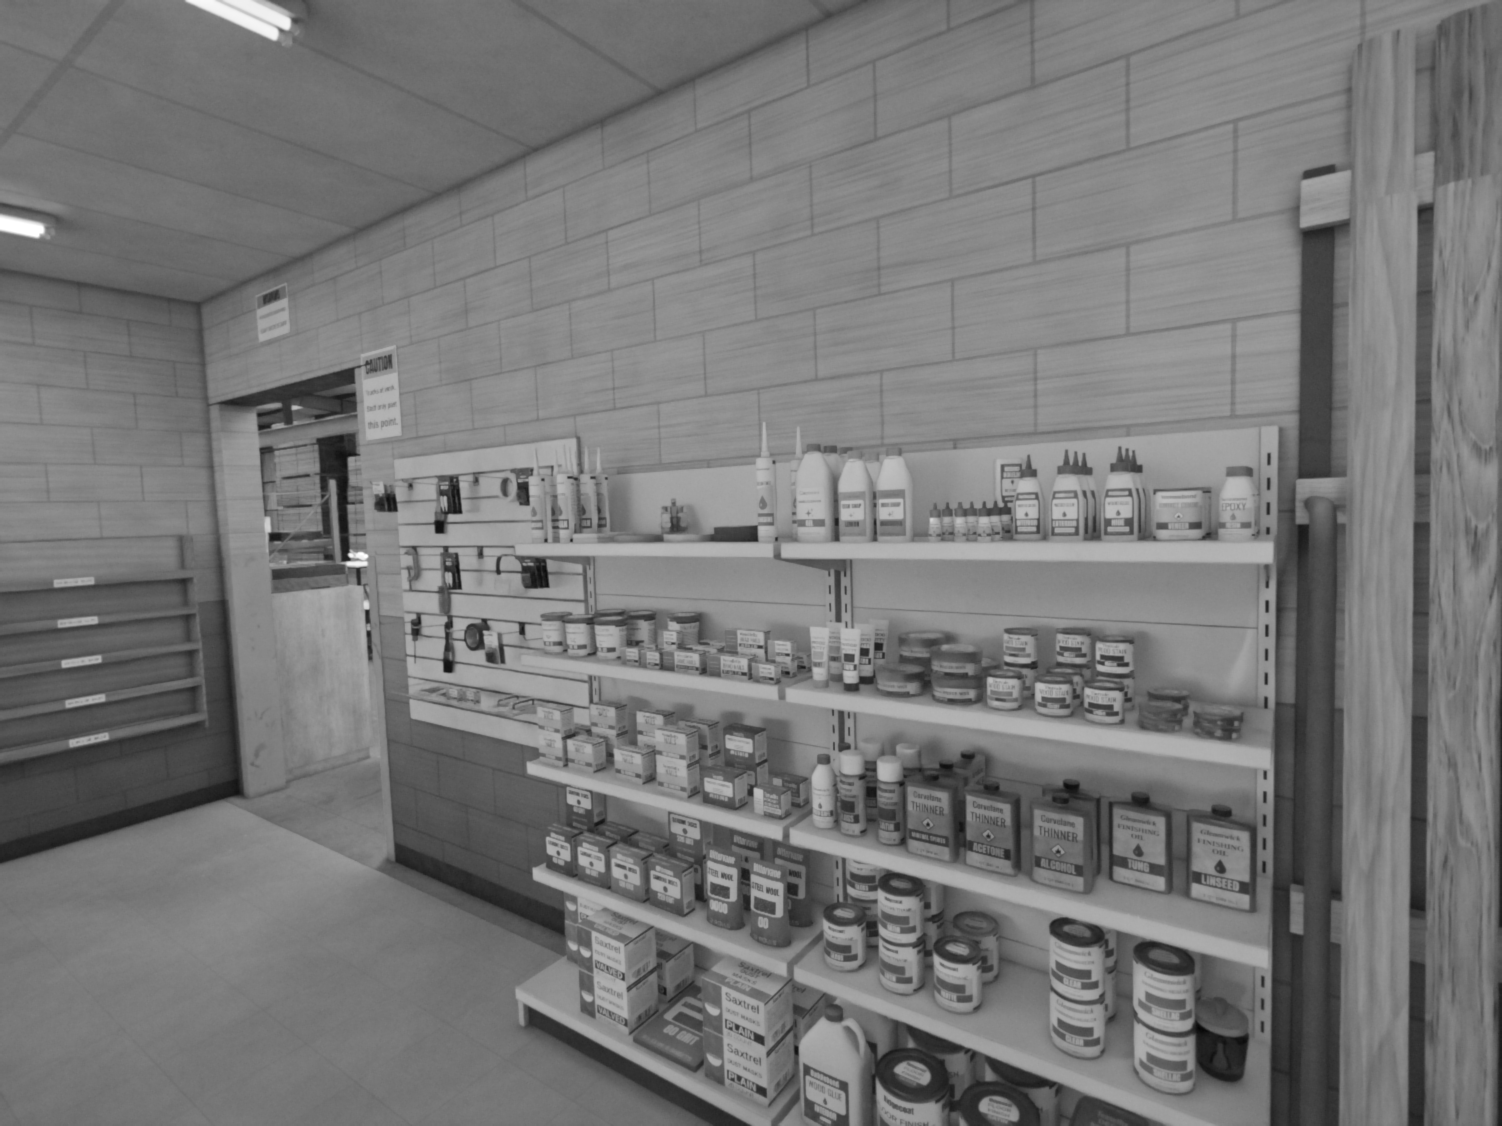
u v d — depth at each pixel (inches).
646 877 90.36
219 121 99.07
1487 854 50.31
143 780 171.77
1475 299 51.47
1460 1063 50.76
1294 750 63.23
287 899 134.07
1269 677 61.80
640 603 102.04
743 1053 78.01
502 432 119.15
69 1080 91.77
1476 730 50.80
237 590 181.27
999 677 64.12
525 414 115.69
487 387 120.44
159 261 150.24
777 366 89.29
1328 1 58.44
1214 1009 60.99
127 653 164.31
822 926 83.76
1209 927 56.10
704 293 94.60
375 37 82.94
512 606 119.71
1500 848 56.03
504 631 121.35
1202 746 54.40
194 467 179.06
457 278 122.74
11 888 141.90
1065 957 62.74
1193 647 65.09
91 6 76.58
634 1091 86.87
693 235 94.90
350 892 135.80
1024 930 75.36
